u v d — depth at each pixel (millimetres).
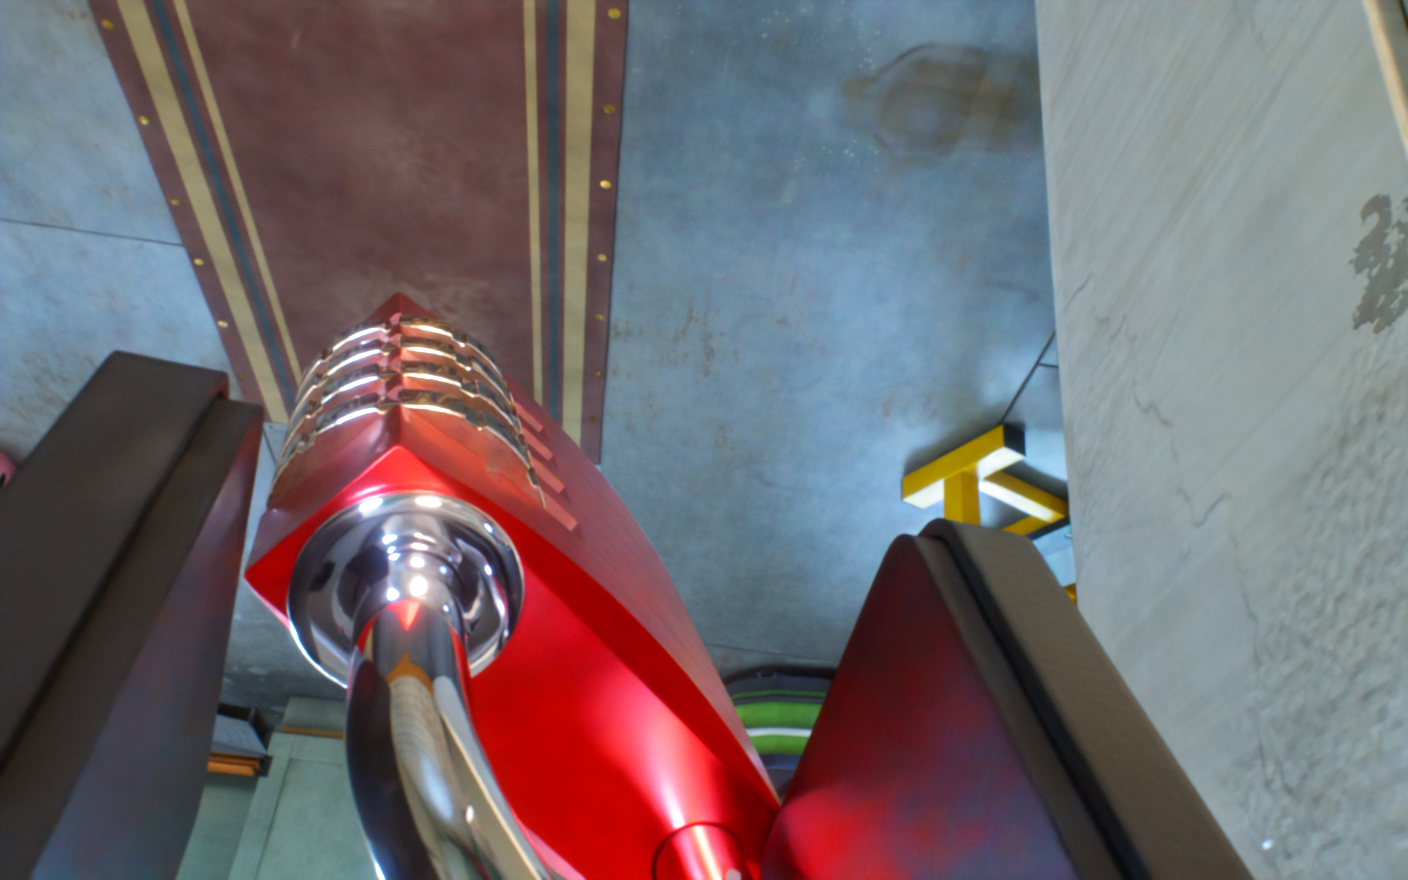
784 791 2803
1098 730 55
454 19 1370
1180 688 252
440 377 86
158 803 58
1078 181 360
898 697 68
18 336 2003
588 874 81
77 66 1493
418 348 93
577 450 118
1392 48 211
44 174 1664
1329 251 218
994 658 61
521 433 97
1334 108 223
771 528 2318
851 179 1522
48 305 1921
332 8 1375
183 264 1801
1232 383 247
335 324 1882
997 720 57
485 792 52
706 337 1825
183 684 58
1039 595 65
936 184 1517
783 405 1960
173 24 1418
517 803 79
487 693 76
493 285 1762
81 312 1929
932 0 1295
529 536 75
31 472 50
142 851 57
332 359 95
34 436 2279
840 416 1971
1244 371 243
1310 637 207
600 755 79
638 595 87
